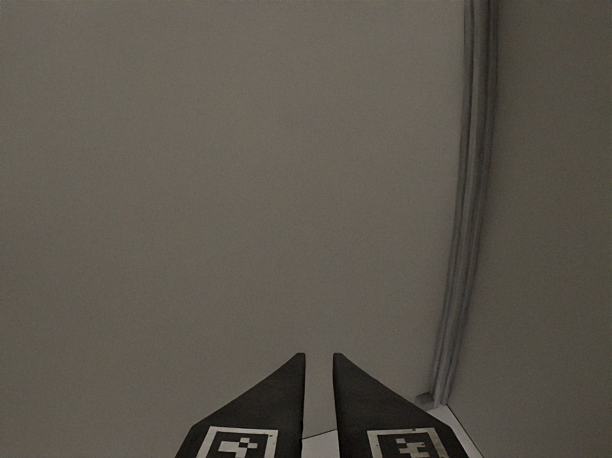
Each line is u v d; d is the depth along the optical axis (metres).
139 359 0.345
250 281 0.340
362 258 0.362
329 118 0.295
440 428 0.097
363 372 0.143
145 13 0.227
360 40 0.274
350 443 0.095
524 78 0.265
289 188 0.312
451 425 0.458
